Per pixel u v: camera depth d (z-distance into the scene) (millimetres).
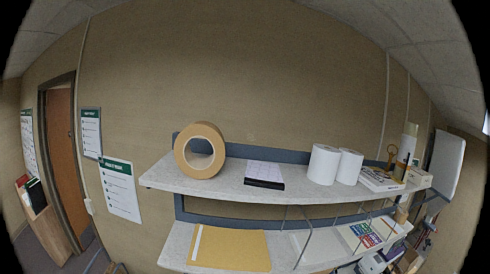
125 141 661
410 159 465
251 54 607
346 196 382
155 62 588
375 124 704
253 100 653
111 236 813
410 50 404
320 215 816
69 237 891
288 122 681
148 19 530
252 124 676
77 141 624
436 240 617
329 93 657
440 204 498
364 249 509
